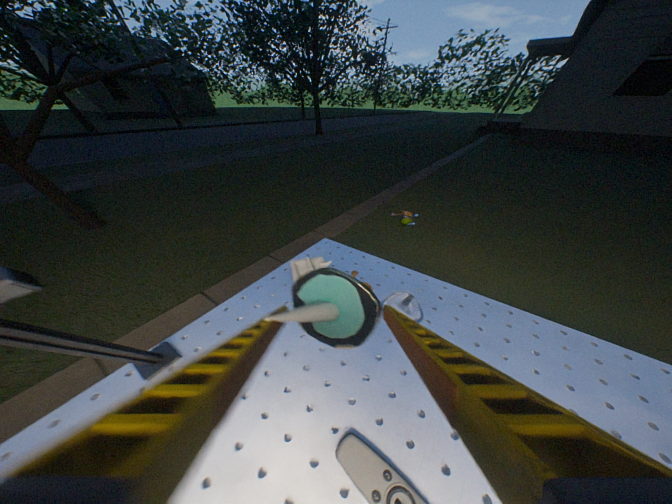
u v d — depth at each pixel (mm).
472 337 420
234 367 73
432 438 293
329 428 301
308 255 646
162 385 62
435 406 324
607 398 336
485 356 389
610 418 315
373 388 343
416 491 245
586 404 329
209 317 450
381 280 550
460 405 61
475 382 71
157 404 60
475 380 71
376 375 360
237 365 75
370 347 400
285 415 312
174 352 378
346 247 672
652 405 329
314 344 404
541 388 347
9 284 171
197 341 406
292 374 359
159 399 60
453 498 249
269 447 284
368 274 569
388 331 429
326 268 171
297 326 435
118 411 53
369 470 255
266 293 508
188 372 71
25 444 283
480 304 489
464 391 59
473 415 55
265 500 246
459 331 431
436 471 267
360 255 638
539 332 431
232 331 424
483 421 51
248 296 500
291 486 255
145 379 341
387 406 323
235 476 261
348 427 302
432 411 319
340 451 270
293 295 186
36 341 216
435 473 266
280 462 272
